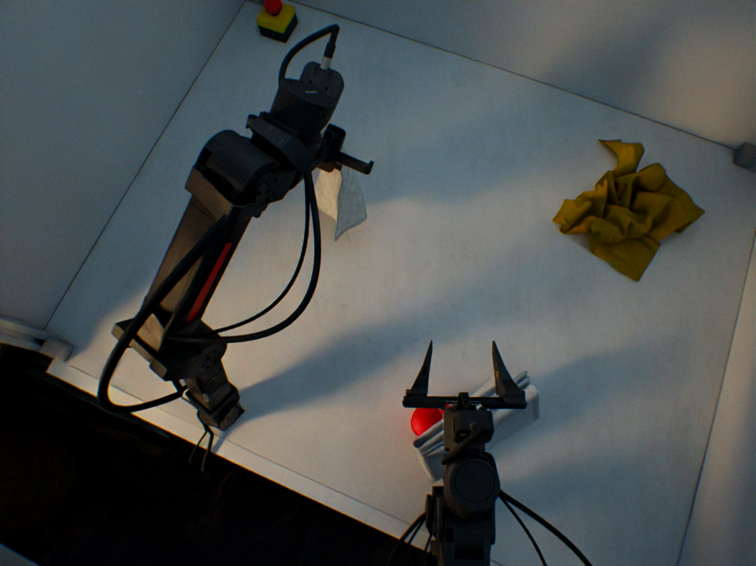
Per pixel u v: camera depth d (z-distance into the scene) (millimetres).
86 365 1017
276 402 990
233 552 1607
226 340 539
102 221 1089
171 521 1636
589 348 1007
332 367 1007
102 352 1024
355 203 925
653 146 1133
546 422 969
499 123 1156
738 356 963
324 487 947
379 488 942
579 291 1041
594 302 1034
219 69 1215
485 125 1155
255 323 1035
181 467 1684
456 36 1163
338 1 1209
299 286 1056
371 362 1008
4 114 779
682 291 1036
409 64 1207
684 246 1064
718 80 986
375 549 1602
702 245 1064
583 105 1166
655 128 1146
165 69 1094
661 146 1132
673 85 1042
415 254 1071
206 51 1205
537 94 1177
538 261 1061
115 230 1100
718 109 1048
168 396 811
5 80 759
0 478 1315
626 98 1125
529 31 1068
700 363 994
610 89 1121
